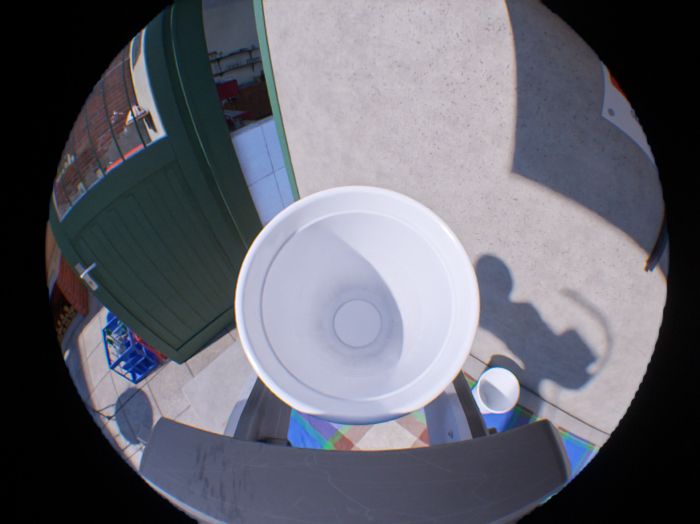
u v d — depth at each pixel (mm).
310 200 77
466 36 156
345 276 134
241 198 1340
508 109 178
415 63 207
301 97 344
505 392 324
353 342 143
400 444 340
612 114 103
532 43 121
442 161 262
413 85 225
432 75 205
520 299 292
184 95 814
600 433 240
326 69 280
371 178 357
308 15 232
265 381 58
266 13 261
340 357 129
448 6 143
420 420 365
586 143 142
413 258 94
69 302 1545
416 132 261
